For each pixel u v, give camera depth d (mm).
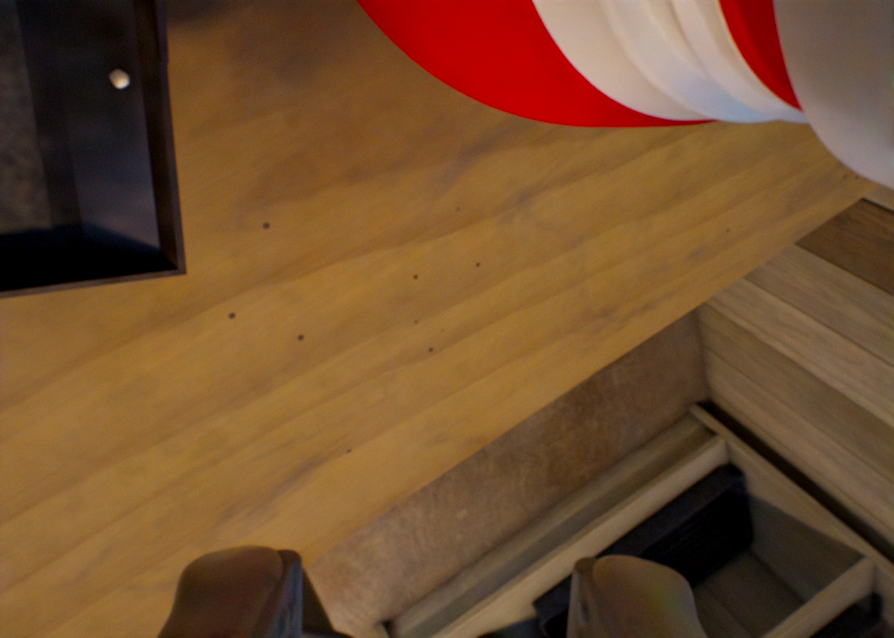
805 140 195
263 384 155
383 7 90
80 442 143
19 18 88
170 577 168
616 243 182
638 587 88
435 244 158
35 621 157
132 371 141
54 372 134
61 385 136
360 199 145
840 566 1545
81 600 160
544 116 96
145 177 99
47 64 91
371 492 184
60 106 94
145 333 138
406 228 153
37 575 152
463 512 1597
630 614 85
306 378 159
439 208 154
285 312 149
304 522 178
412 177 148
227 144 129
